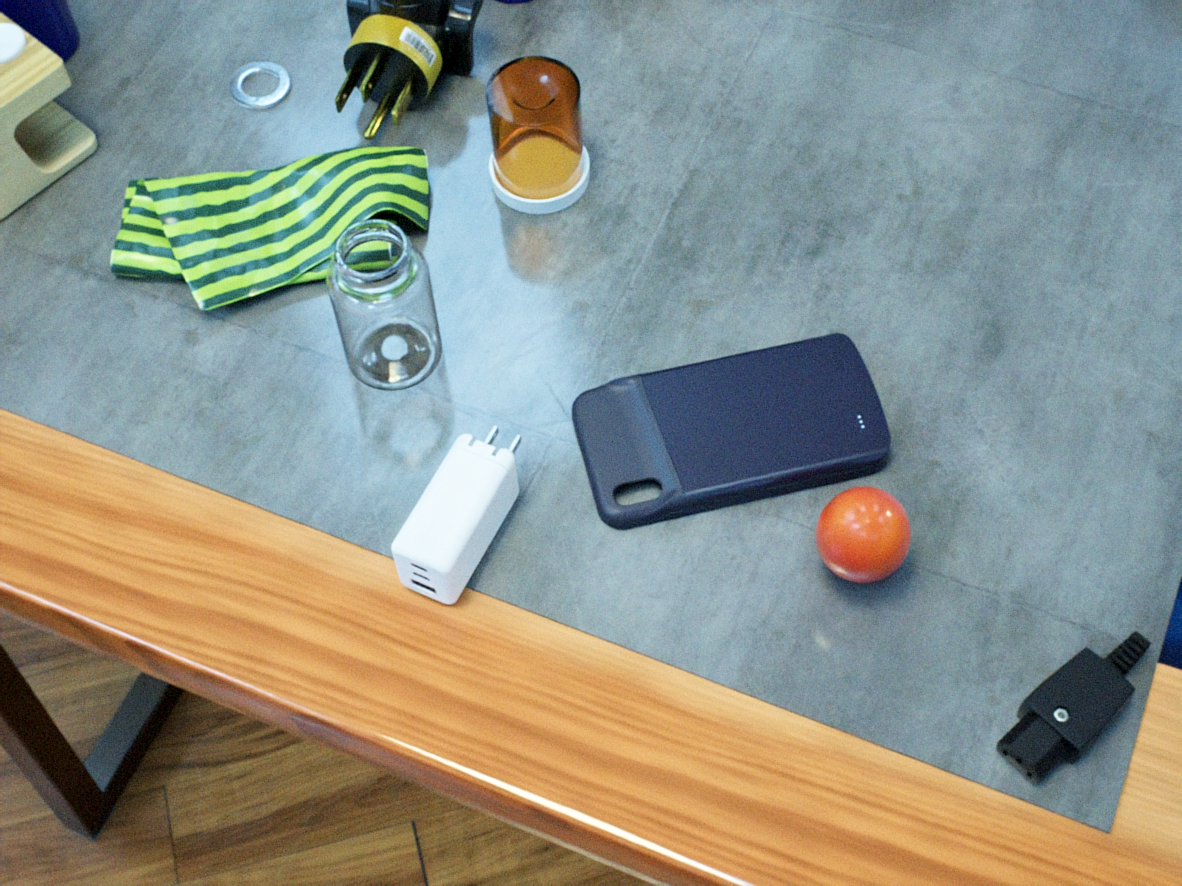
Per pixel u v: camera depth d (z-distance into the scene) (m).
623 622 0.791
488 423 0.852
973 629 0.787
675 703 0.772
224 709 1.587
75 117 0.967
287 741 1.569
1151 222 0.915
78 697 1.595
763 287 0.895
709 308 0.888
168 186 0.910
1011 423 0.847
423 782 0.786
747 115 0.960
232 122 0.963
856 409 0.834
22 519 0.829
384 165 0.912
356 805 1.535
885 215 0.920
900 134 0.951
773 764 0.756
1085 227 0.913
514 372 0.868
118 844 1.518
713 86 0.973
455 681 0.780
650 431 0.830
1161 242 0.907
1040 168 0.936
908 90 0.969
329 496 0.830
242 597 0.805
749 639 0.786
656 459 0.823
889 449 0.822
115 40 1.000
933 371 0.865
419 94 0.949
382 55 0.930
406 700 0.775
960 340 0.875
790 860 0.732
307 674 0.783
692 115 0.961
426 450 0.844
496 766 0.757
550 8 1.009
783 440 0.825
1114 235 0.910
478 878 1.497
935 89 0.969
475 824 1.523
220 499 0.834
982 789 0.748
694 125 0.957
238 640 0.793
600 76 0.978
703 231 0.916
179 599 0.804
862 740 0.761
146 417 0.857
